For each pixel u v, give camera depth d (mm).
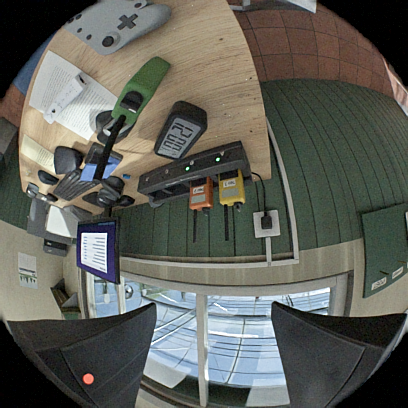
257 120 261
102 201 533
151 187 423
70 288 1000
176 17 63
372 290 204
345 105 407
